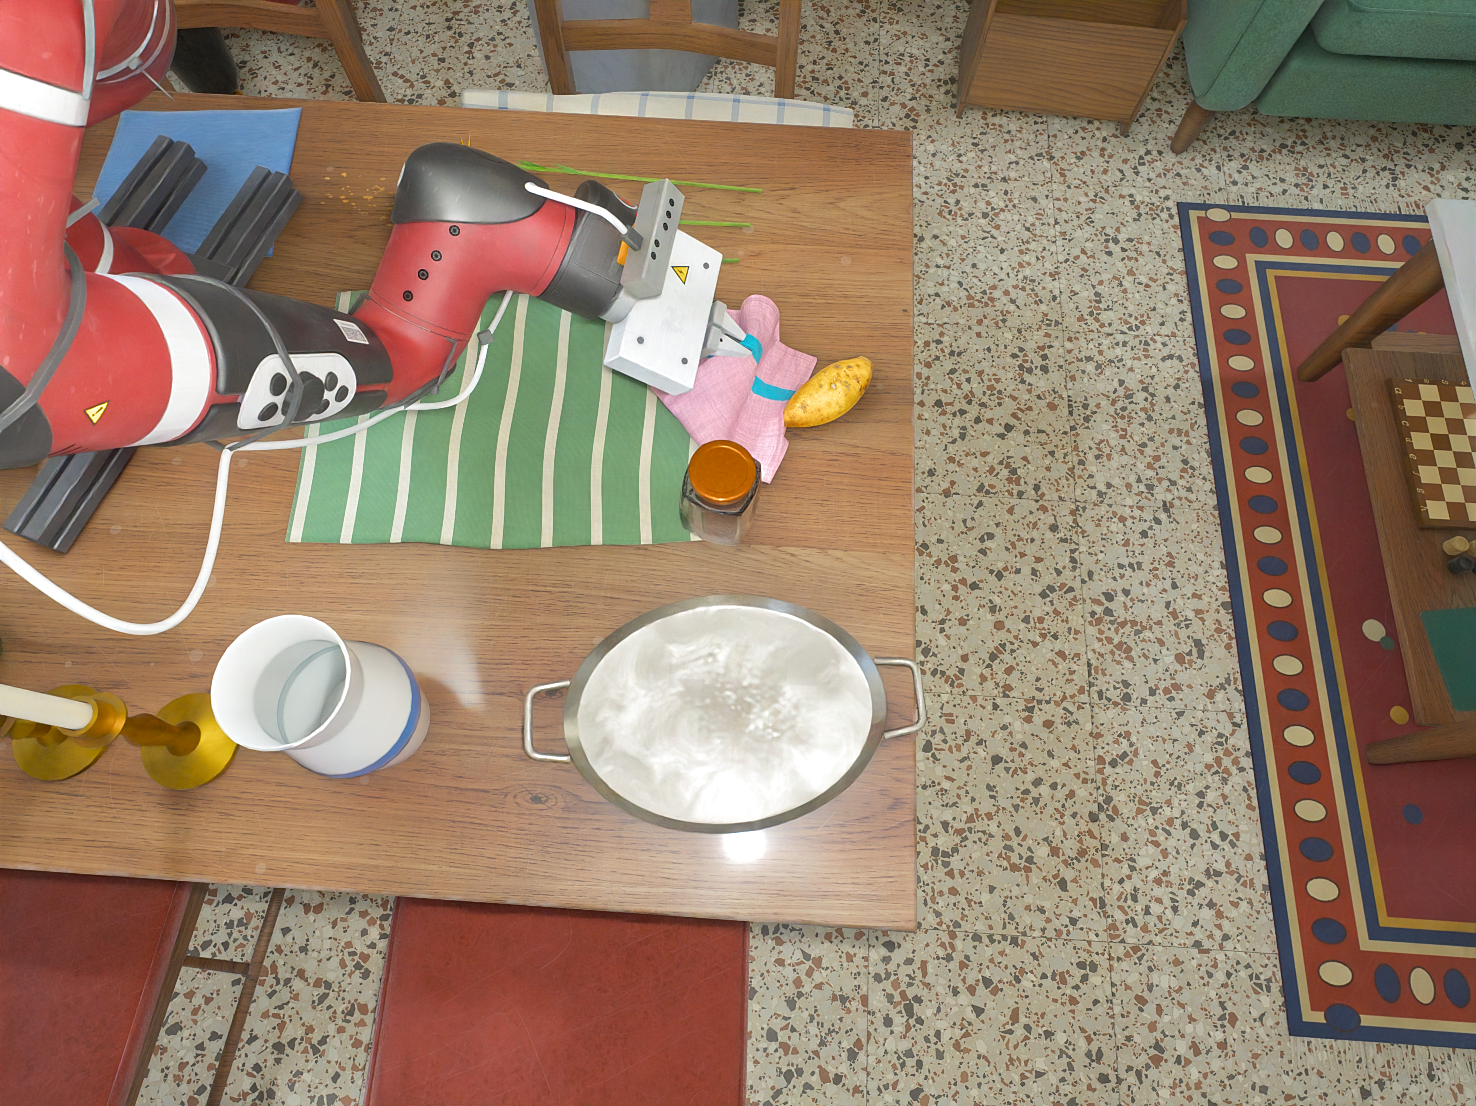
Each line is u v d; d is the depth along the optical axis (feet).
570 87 4.659
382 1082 3.165
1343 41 5.414
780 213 3.289
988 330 6.034
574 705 2.622
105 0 1.102
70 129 1.068
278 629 2.132
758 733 2.608
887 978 4.639
